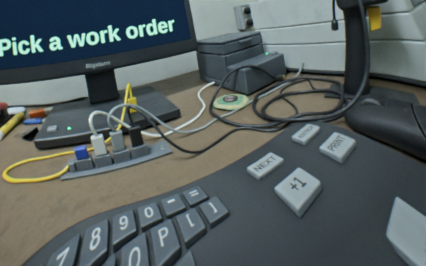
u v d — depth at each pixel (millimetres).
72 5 382
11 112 364
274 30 447
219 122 273
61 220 116
